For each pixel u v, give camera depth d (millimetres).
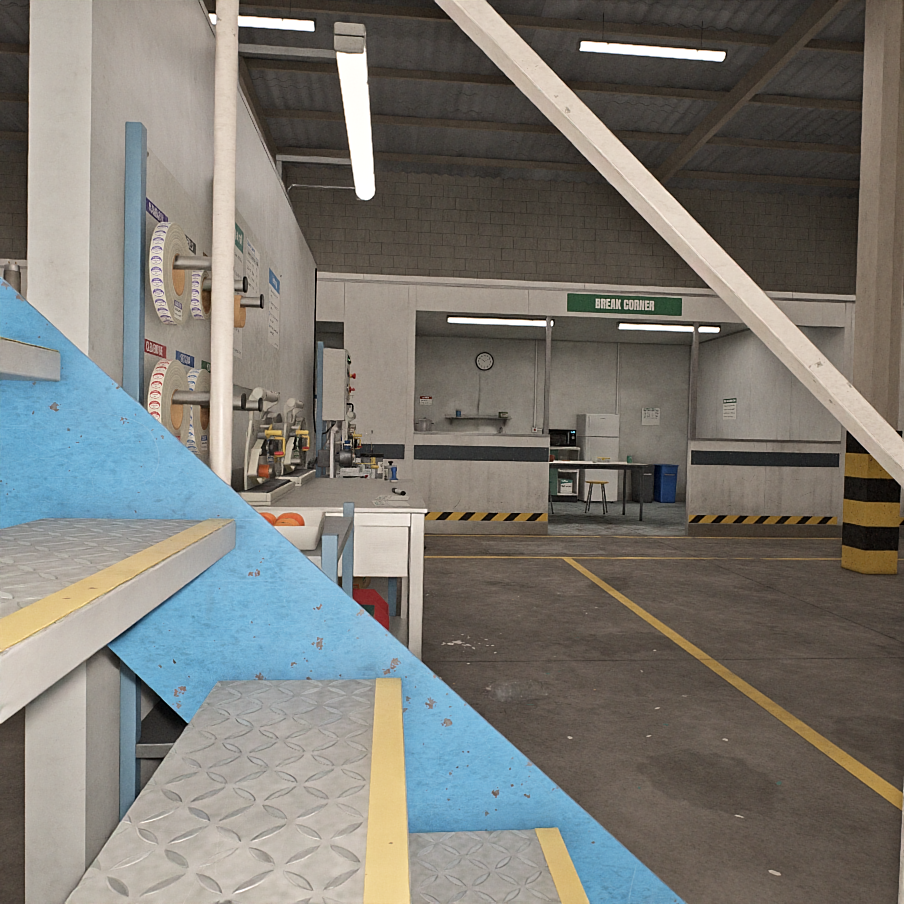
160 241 1331
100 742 1295
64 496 853
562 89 894
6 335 841
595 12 7377
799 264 12377
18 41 8067
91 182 1209
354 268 11680
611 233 12055
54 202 1199
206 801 588
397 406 7632
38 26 1188
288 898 469
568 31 7504
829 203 12395
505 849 867
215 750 682
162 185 1451
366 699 820
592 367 12088
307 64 8385
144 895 468
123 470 858
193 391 1426
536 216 11930
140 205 1308
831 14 6723
